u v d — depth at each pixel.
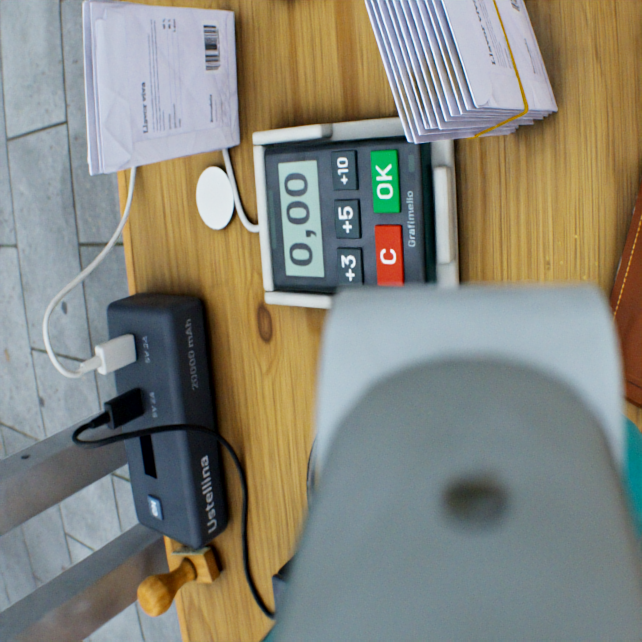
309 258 0.348
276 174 0.349
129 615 2.043
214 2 0.381
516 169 0.298
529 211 0.299
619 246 0.277
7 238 2.014
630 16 0.251
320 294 0.355
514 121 0.262
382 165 0.310
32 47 1.736
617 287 0.265
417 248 0.310
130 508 1.878
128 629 2.073
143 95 0.313
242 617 0.488
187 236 0.434
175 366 0.412
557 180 0.288
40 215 1.857
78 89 1.635
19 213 1.934
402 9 0.198
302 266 0.351
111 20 0.286
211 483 0.445
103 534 2.016
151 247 0.458
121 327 0.433
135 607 2.004
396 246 0.314
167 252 0.449
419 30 0.192
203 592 0.510
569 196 0.286
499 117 0.238
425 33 0.196
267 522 0.446
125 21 0.295
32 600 0.472
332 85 0.346
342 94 0.344
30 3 1.708
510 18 0.244
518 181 0.299
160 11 0.316
